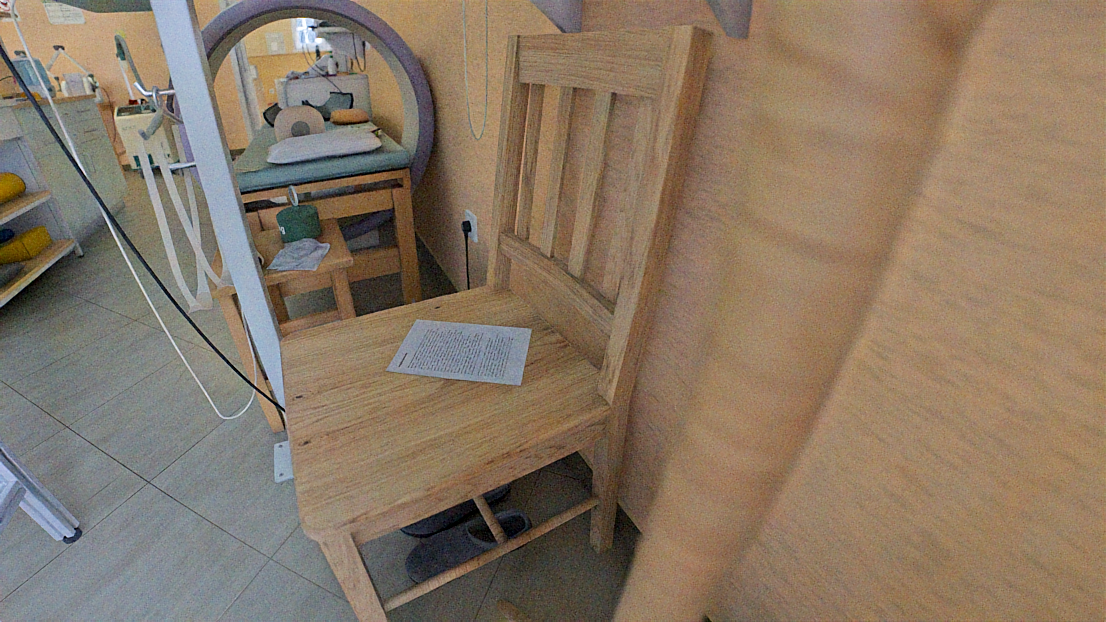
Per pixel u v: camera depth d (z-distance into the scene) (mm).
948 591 324
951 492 314
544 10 600
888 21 69
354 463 491
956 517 313
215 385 1233
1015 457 270
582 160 729
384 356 676
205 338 763
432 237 1868
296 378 618
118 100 3740
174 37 546
